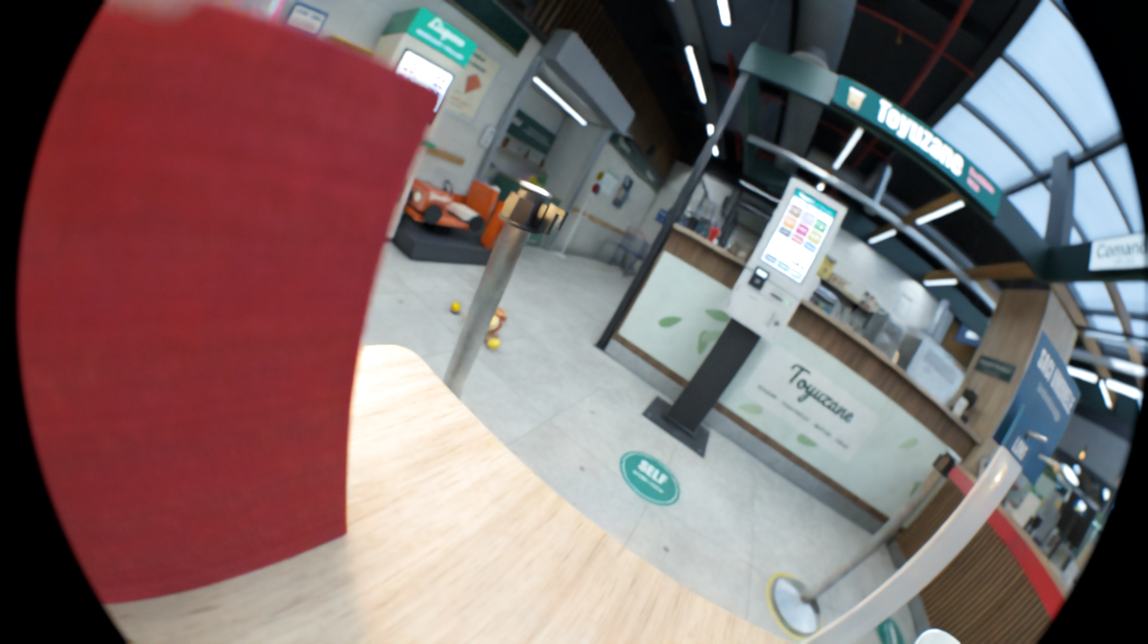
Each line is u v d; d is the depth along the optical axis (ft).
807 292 6.826
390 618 0.308
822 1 4.447
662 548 3.386
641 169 21.783
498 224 10.038
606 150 17.177
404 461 0.616
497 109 10.268
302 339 0.221
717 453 6.290
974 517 0.686
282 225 0.167
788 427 6.597
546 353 6.951
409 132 0.214
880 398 5.520
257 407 0.199
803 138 11.877
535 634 0.393
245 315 0.166
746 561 3.545
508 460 0.786
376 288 5.690
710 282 7.418
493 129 10.515
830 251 12.229
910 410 5.099
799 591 2.963
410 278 6.839
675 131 22.603
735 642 0.458
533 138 15.729
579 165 16.830
